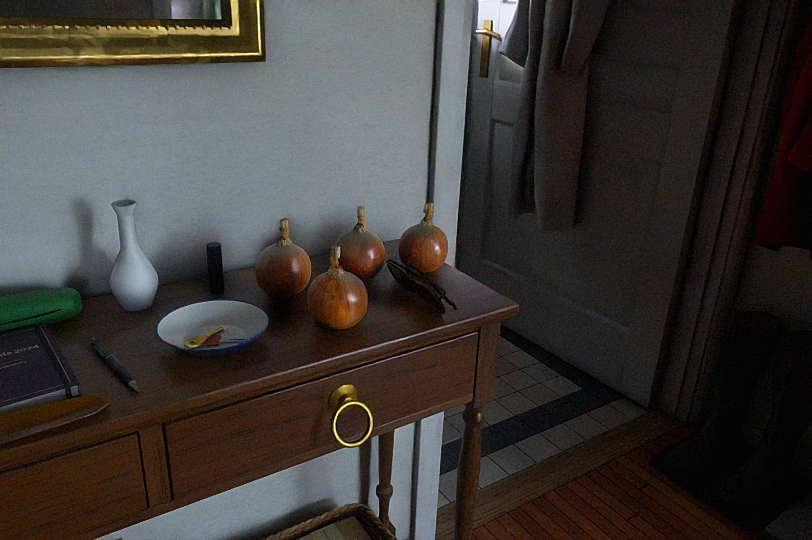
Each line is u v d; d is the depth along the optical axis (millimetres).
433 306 904
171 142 907
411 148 1129
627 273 2070
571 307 2285
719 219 1816
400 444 1369
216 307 843
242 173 979
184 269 980
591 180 2113
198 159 936
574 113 2016
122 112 860
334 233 1103
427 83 1102
